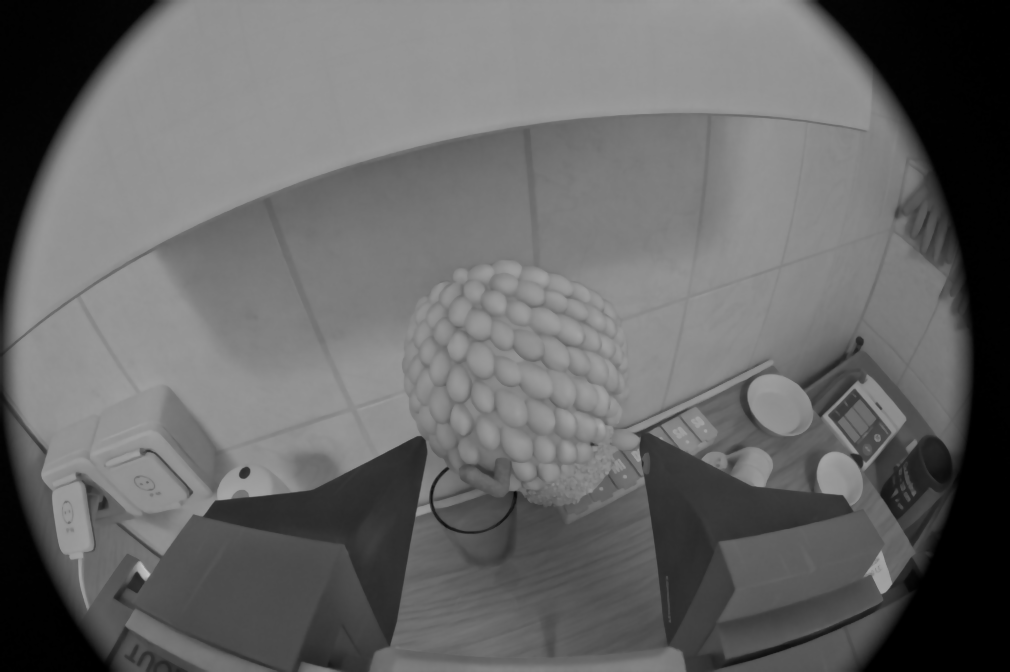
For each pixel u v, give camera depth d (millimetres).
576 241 299
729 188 311
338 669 56
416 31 67
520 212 271
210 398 274
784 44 85
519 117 86
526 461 103
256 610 54
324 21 59
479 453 108
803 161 317
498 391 101
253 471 230
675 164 281
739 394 485
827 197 362
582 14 72
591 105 89
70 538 183
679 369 448
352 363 301
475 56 74
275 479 232
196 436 274
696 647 63
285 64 62
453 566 385
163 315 222
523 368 100
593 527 398
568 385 100
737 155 291
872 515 324
